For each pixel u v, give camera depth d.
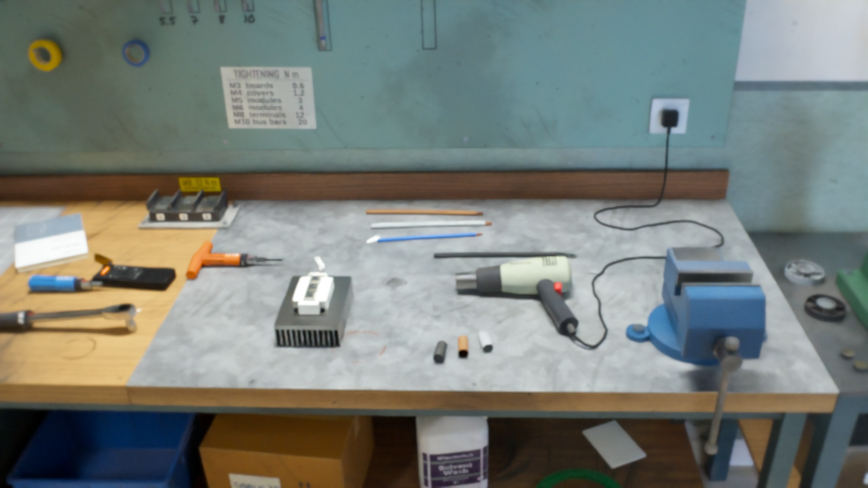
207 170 1.971
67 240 1.789
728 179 1.877
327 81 1.820
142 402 1.379
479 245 1.744
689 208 1.867
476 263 1.679
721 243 1.709
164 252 1.759
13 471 1.880
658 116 1.810
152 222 1.865
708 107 1.802
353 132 1.879
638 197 1.913
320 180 1.935
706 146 1.849
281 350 1.435
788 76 1.776
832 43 1.733
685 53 1.744
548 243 1.743
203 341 1.465
